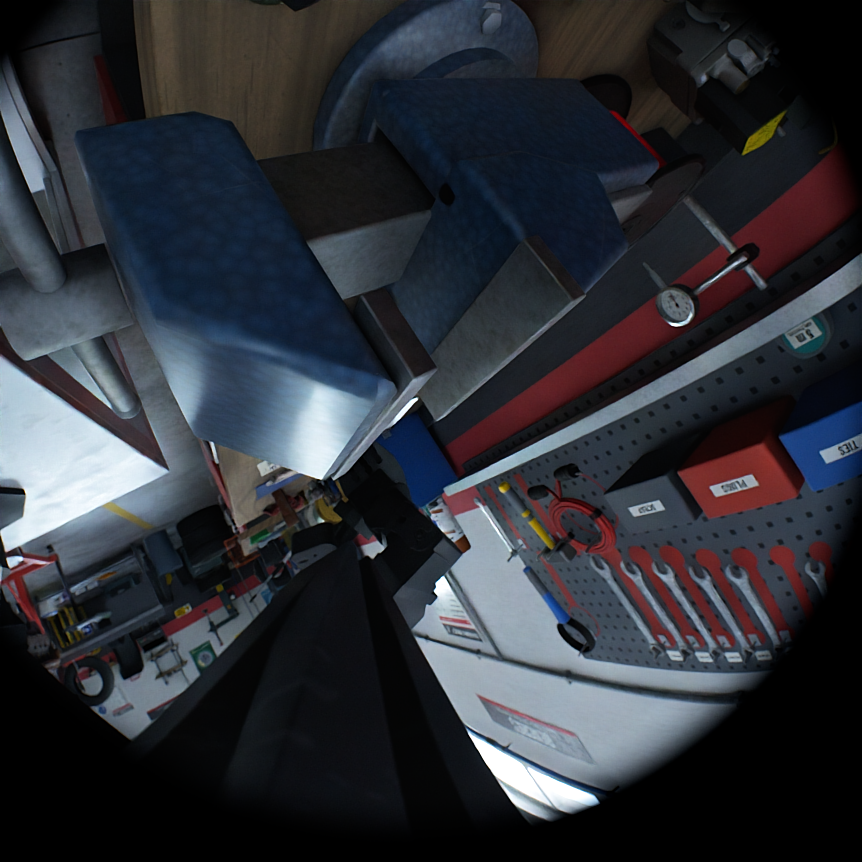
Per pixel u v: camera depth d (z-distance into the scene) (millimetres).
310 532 417
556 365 975
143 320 156
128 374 744
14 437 368
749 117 300
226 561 8290
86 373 1770
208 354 116
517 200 167
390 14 203
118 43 750
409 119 188
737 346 516
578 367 926
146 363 1977
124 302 152
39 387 333
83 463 497
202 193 125
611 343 837
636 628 995
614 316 811
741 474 525
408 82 202
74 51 784
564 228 168
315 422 140
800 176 488
